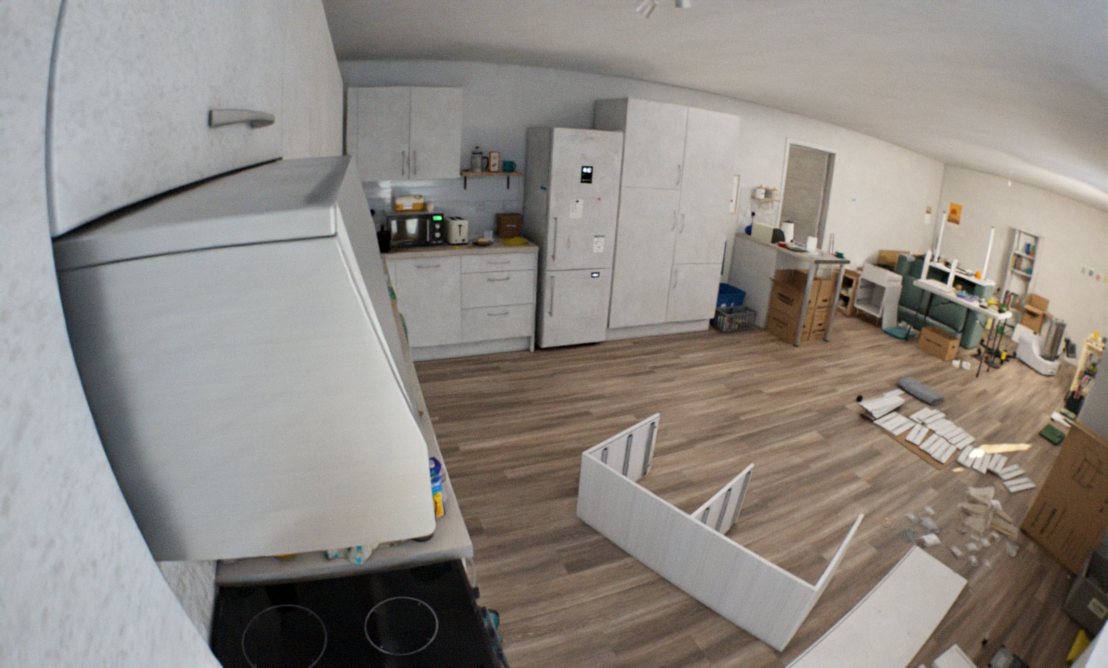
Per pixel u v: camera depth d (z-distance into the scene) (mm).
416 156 3585
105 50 121
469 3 1972
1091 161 1968
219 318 162
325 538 214
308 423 192
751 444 3114
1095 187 2771
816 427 3325
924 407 3629
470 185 4135
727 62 2940
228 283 159
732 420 3393
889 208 6413
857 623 1722
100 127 133
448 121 3572
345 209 210
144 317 148
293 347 178
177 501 177
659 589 2008
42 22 67
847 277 6240
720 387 3860
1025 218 5422
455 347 4067
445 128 3585
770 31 1972
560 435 3132
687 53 2846
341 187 225
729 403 3622
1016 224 5603
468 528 2307
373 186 3822
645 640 1751
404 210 3707
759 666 1601
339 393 193
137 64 156
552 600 1935
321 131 1335
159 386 159
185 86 230
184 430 169
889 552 2129
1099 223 4101
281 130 621
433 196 4049
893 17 1311
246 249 158
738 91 4255
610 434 3172
